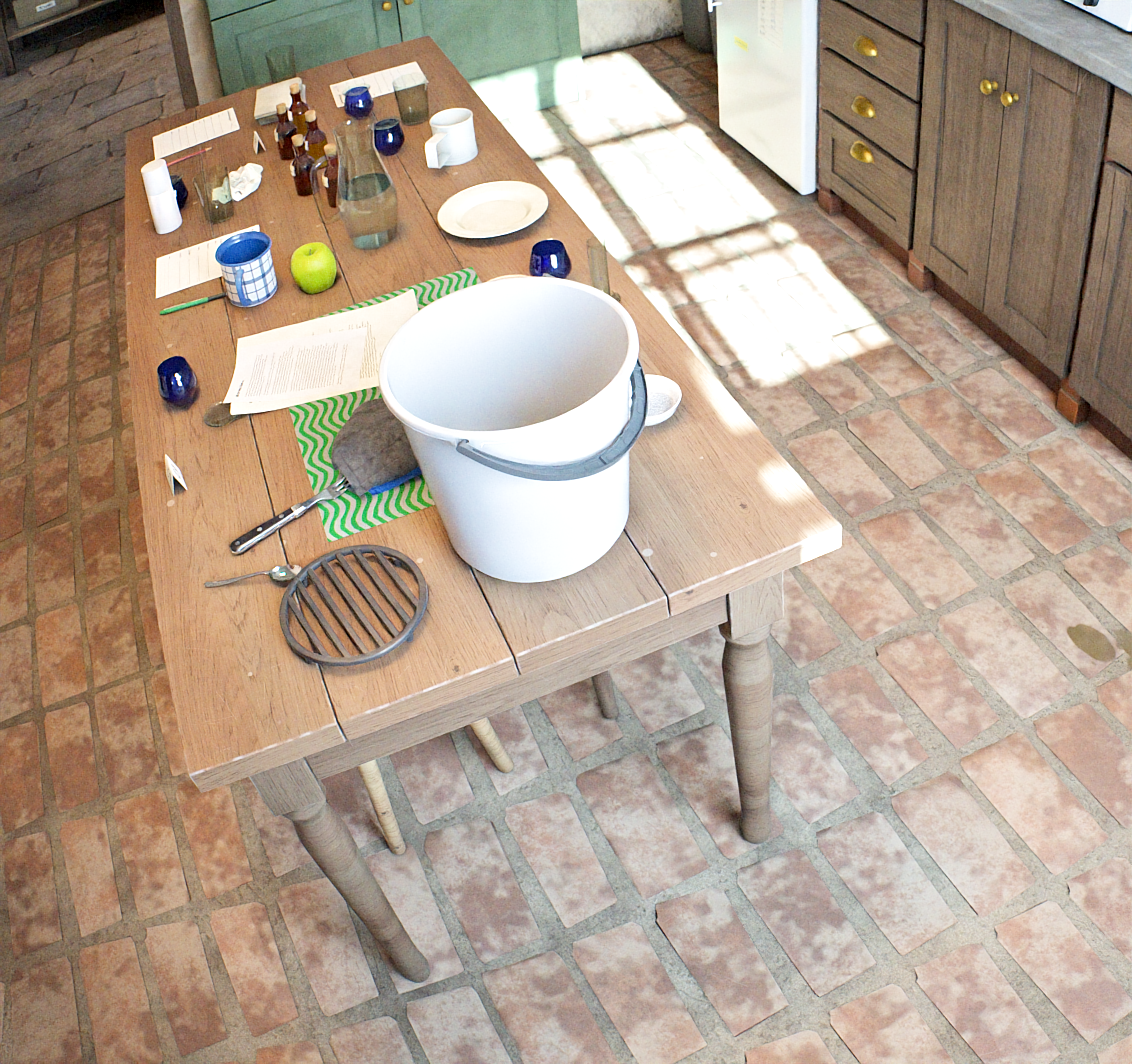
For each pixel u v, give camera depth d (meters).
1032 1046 1.546
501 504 1.171
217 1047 1.449
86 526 2.366
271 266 1.706
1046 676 2.118
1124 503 2.475
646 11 4.416
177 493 1.370
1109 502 2.478
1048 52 2.270
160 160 1.849
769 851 1.838
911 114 2.798
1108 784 1.927
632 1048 1.547
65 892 1.624
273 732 1.095
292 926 1.656
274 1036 1.487
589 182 3.572
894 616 2.236
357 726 1.130
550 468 1.130
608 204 3.465
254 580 1.260
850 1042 1.563
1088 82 2.198
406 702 1.148
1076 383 2.575
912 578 2.312
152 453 1.430
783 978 1.655
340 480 1.390
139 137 2.261
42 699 1.961
